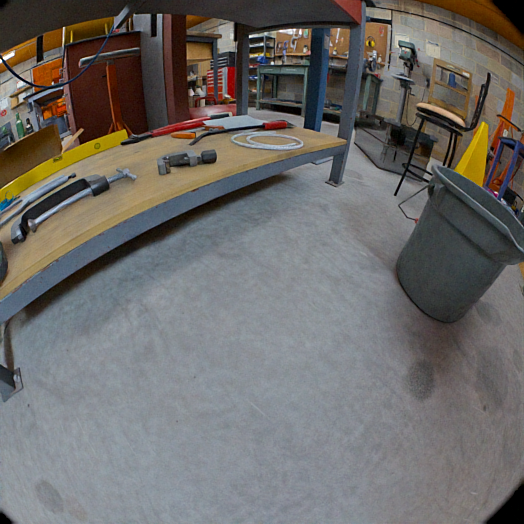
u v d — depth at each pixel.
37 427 0.185
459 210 0.269
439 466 0.151
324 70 0.834
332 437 0.251
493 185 1.246
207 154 0.421
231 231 0.627
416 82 1.712
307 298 0.459
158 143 0.630
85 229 0.269
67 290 0.444
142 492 0.166
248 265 0.529
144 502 0.152
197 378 0.330
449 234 0.311
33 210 0.294
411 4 0.768
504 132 0.830
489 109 1.045
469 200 0.236
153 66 0.805
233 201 0.757
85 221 0.286
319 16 0.416
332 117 3.060
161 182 0.376
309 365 0.350
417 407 0.260
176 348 0.368
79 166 0.541
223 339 0.388
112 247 0.319
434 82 1.405
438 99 1.621
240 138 0.634
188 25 3.303
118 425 0.247
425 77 1.555
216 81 1.313
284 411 0.291
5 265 0.186
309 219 0.685
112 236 0.310
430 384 0.287
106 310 0.415
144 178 0.397
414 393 0.282
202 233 0.619
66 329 0.364
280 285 0.485
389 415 0.263
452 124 0.532
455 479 0.106
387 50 1.673
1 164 0.395
